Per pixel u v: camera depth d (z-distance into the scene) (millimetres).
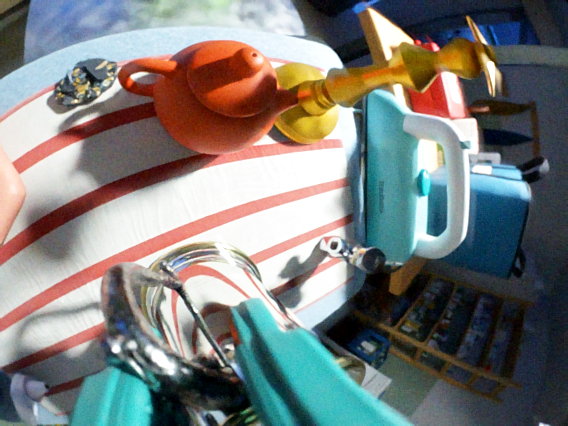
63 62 62
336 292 263
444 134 184
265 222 181
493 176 305
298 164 191
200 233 150
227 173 155
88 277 104
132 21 166
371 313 1596
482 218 296
